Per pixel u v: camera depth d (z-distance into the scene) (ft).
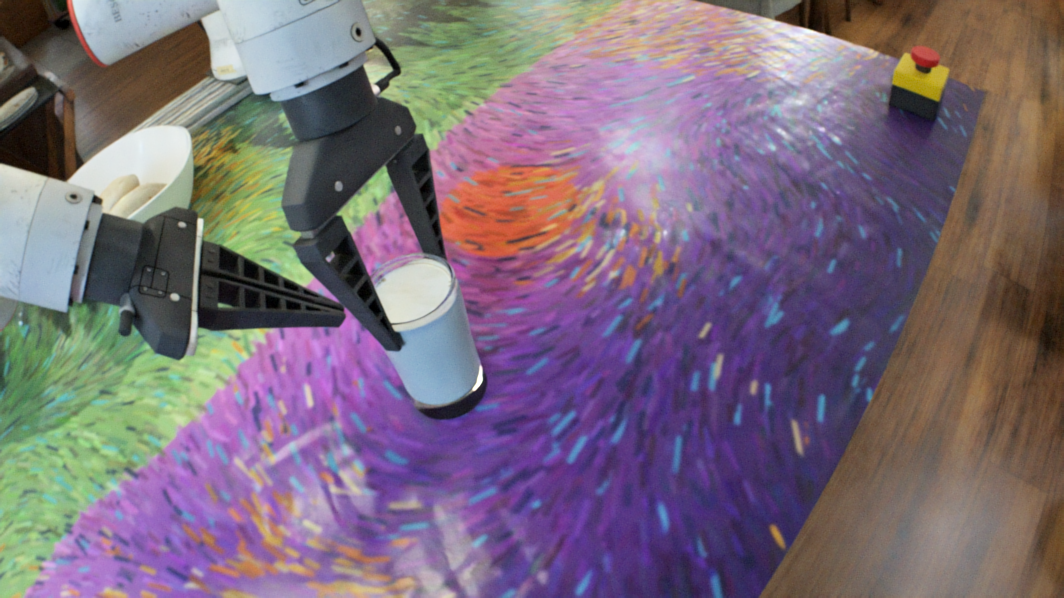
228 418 1.825
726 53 2.846
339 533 1.538
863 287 1.822
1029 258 5.254
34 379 2.067
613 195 2.245
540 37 3.169
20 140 6.742
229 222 2.496
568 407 1.706
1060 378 4.333
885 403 4.575
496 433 1.683
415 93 2.945
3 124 4.821
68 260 1.000
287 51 1.037
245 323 1.301
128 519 1.612
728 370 1.708
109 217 1.114
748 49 2.856
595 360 1.795
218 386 1.915
